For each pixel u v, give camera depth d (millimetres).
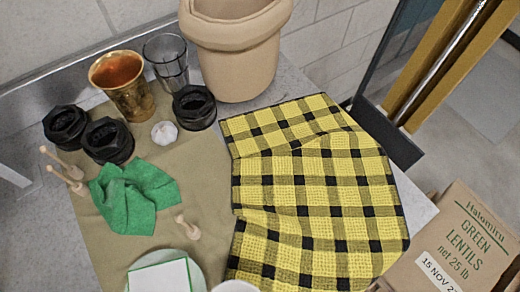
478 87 1839
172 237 442
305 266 420
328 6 879
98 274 408
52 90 527
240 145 527
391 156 1259
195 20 403
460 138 1621
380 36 1267
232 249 429
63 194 476
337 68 1254
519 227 1328
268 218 437
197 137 543
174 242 438
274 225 434
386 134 1218
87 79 557
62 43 493
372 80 1852
